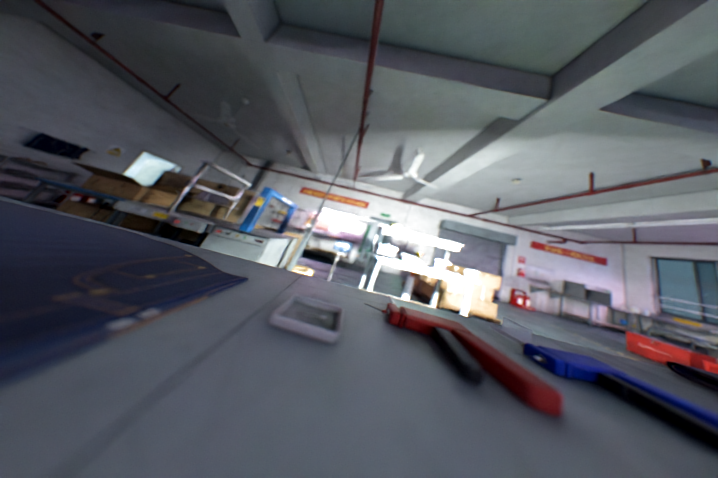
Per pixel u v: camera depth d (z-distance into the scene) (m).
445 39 1.410
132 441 0.060
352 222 4.947
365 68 1.508
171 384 0.081
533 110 1.514
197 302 0.151
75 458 0.053
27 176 2.567
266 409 0.080
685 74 1.272
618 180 2.523
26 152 2.486
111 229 0.299
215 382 0.087
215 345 0.110
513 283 4.591
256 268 0.291
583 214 3.452
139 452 0.058
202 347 0.105
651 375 0.246
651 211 2.667
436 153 2.944
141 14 1.567
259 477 0.059
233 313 0.148
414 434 0.085
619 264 4.811
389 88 1.641
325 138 3.329
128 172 5.201
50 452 0.053
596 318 4.351
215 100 2.985
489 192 3.889
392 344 0.161
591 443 0.105
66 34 2.336
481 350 0.163
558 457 0.091
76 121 2.772
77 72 2.609
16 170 2.395
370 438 0.079
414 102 2.064
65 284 0.126
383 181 4.783
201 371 0.090
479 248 4.792
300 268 2.212
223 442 0.065
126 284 0.143
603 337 3.135
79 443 0.056
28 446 0.053
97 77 2.791
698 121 1.381
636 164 2.168
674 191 2.468
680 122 1.373
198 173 1.717
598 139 1.957
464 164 2.467
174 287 0.155
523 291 4.514
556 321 3.573
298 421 0.078
